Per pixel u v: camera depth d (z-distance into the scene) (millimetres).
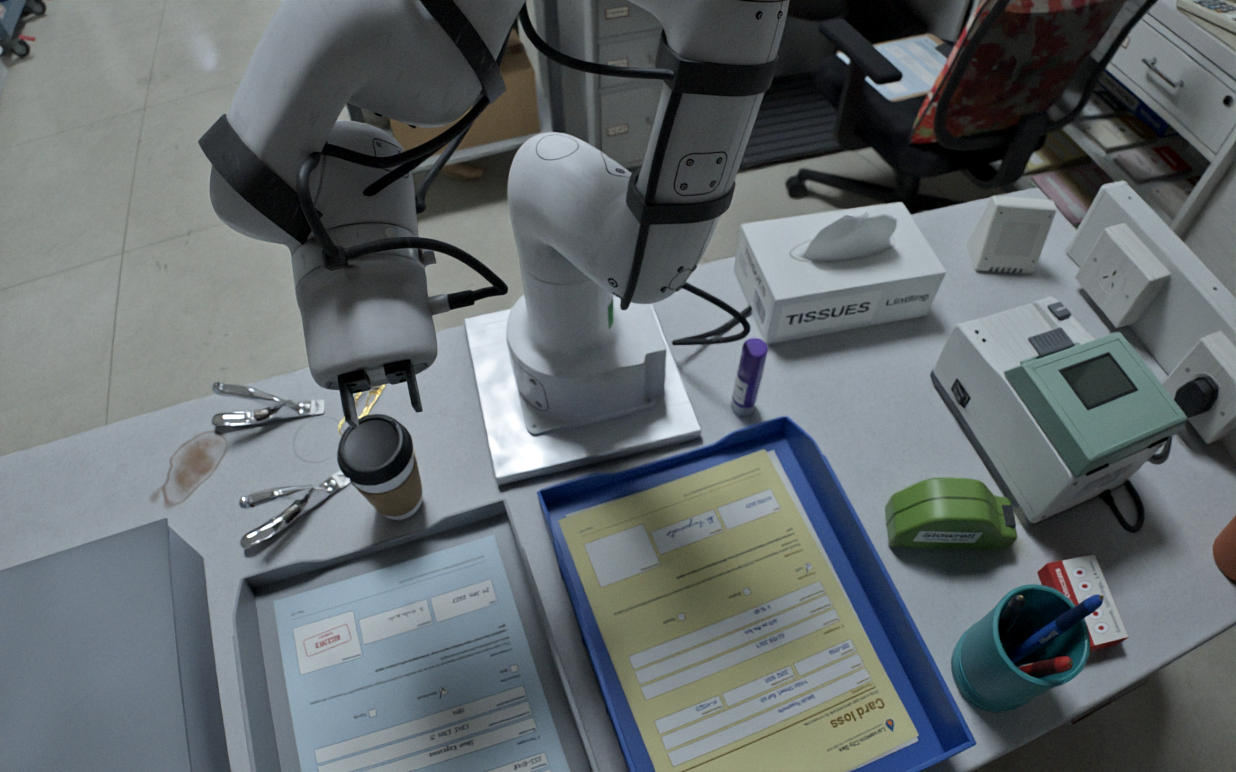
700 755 590
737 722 606
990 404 721
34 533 687
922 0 2247
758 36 418
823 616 658
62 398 1779
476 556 687
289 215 397
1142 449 649
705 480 735
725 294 881
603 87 1991
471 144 1996
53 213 2189
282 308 1957
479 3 392
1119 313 834
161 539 612
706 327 852
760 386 808
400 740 591
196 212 2178
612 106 2049
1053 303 752
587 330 685
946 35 2198
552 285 632
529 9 2850
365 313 414
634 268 506
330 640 637
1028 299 889
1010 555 700
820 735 599
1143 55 1604
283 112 366
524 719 605
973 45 1305
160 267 2045
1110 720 1380
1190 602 668
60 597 576
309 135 377
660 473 740
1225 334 734
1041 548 703
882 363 828
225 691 611
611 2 1796
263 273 2030
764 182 2263
